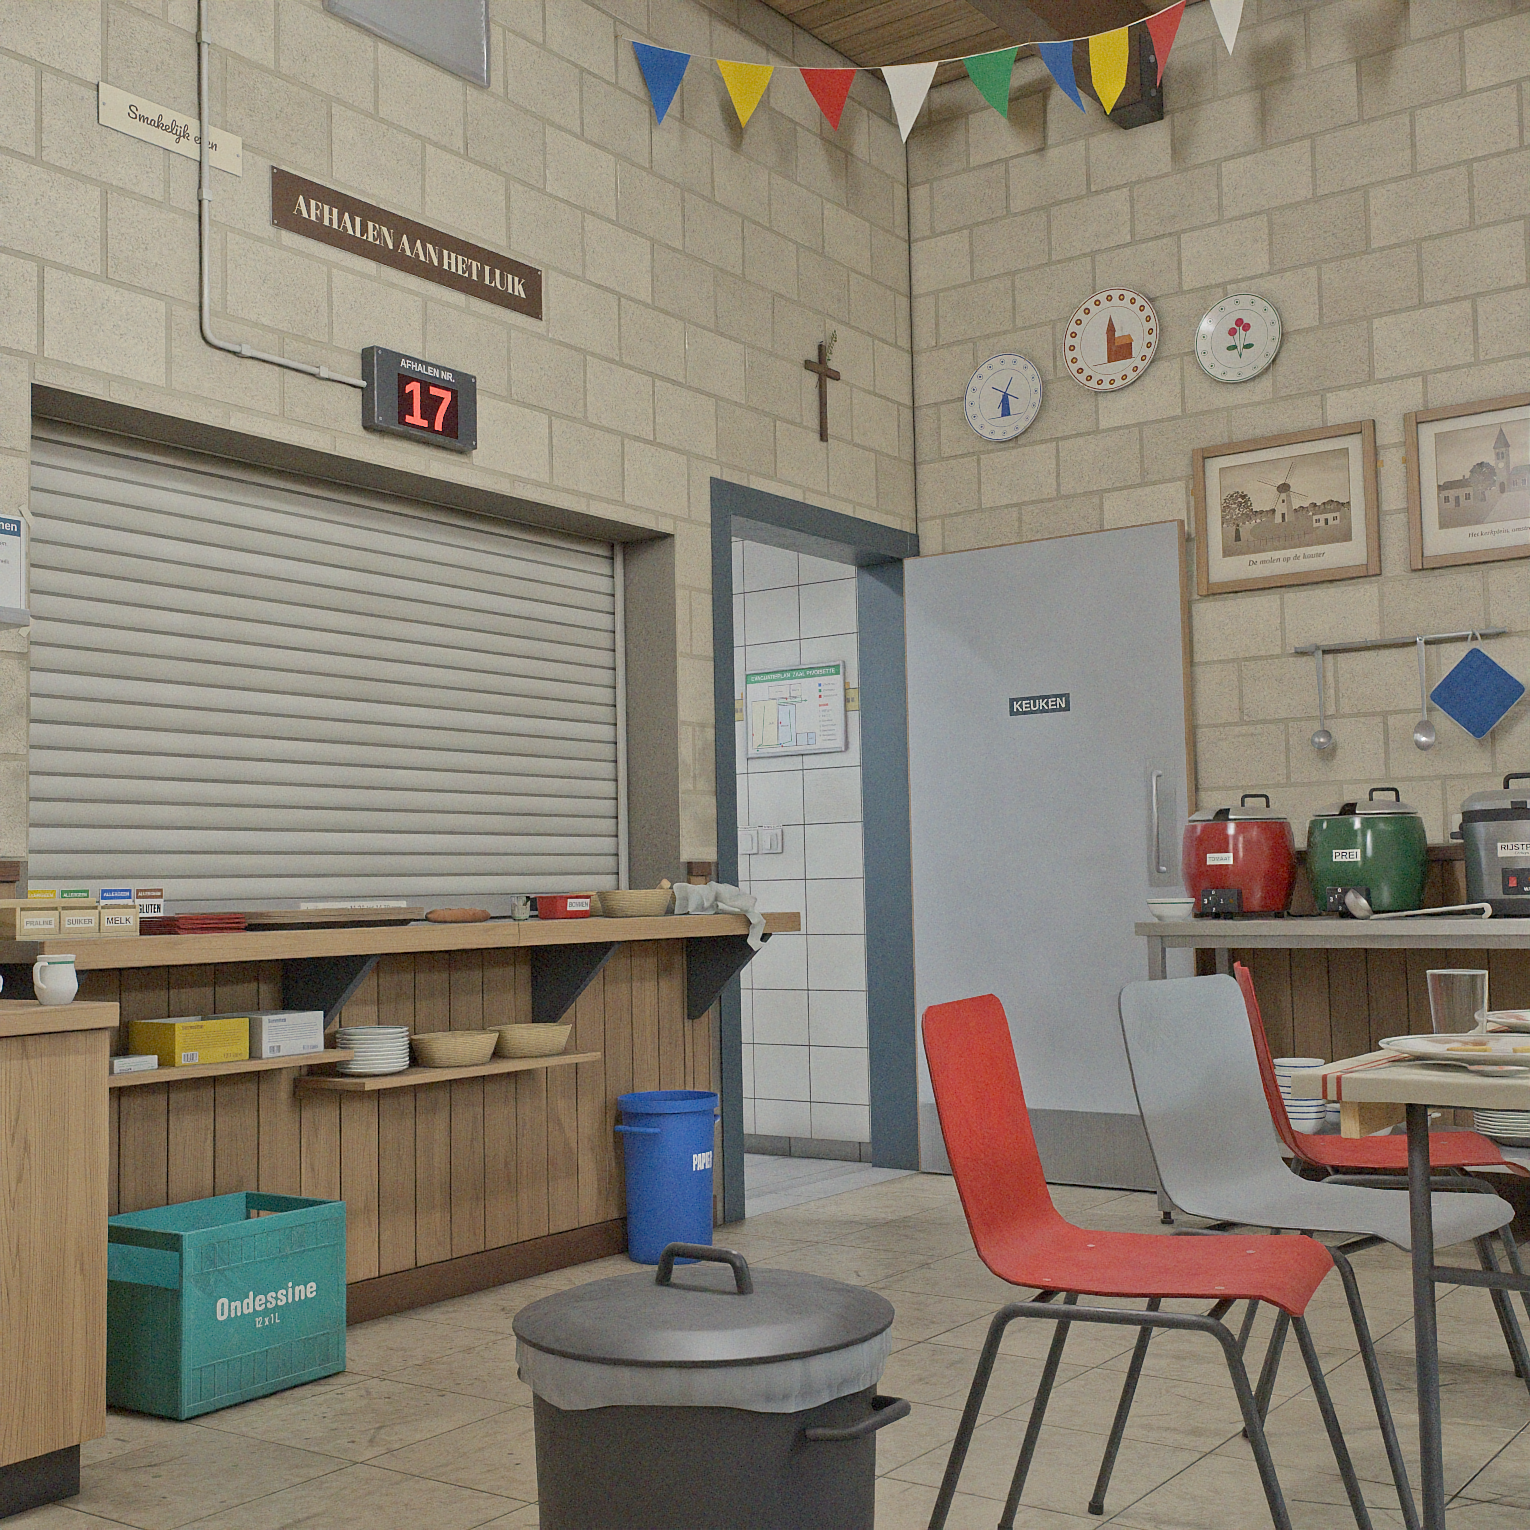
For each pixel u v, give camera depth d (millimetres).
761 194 5787
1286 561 5658
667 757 5303
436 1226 4395
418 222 4546
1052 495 6147
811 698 6669
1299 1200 2934
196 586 4226
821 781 6638
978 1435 3224
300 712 4448
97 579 4013
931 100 6496
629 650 5405
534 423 4858
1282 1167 3062
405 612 4747
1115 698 5840
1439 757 5374
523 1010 4681
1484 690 5245
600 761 5347
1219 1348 3793
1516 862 4734
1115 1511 2824
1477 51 5408
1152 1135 2848
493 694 5000
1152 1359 3715
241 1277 3541
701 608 5406
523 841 5056
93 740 3981
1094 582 5901
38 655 3886
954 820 6162
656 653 5344
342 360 4324
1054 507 6141
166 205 3950
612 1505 1734
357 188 4399
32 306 3672
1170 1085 2941
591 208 5101
